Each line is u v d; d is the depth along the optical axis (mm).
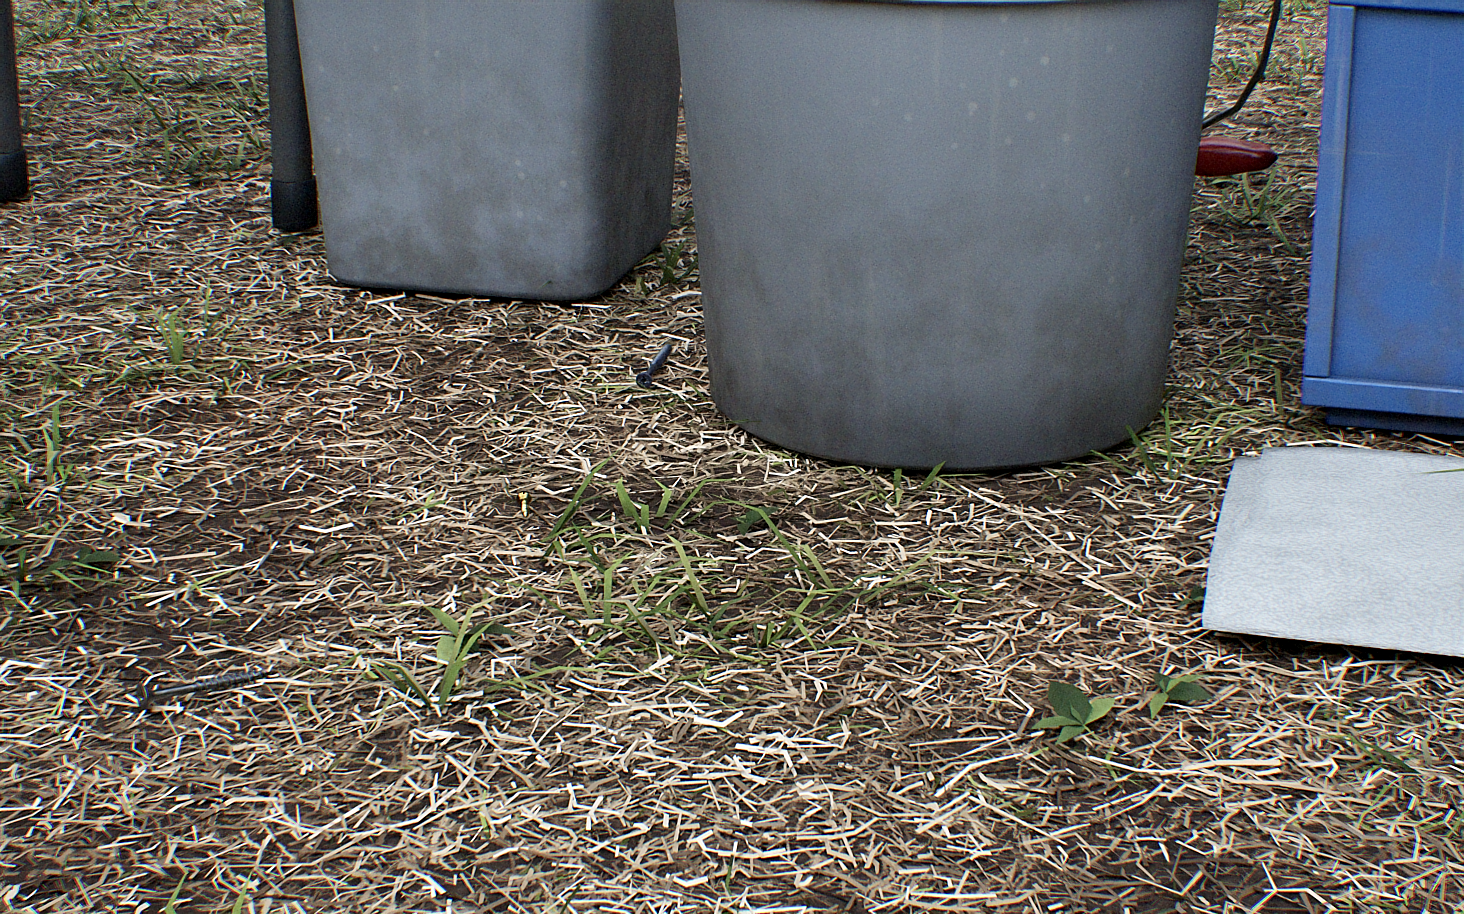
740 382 1122
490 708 867
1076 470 1098
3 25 1519
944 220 1036
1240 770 828
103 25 2154
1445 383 1118
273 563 1001
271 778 825
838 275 1058
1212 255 1436
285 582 979
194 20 2165
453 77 1292
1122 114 1037
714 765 827
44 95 1875
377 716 865
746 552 1008
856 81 1020
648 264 1407
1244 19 2180
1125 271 1074
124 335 1286
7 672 895
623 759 837
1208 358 1257
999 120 1018
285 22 1430
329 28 1299
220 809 800
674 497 1064
